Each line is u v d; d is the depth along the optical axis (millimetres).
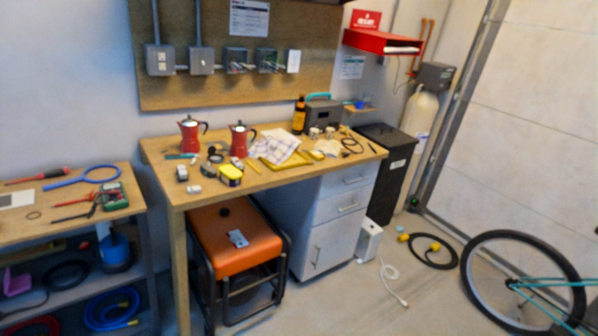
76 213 1083
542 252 1634
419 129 2301
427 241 2440
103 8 1132
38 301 1144
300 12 1576
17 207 1071
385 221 2500
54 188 1180
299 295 1841
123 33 1202
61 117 1212
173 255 1229
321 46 1750
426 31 2254
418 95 2262
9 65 1059
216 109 1578
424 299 1938
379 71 2161
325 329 1673
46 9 1047
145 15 1200
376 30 1959
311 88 1850
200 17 1298
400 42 1894
